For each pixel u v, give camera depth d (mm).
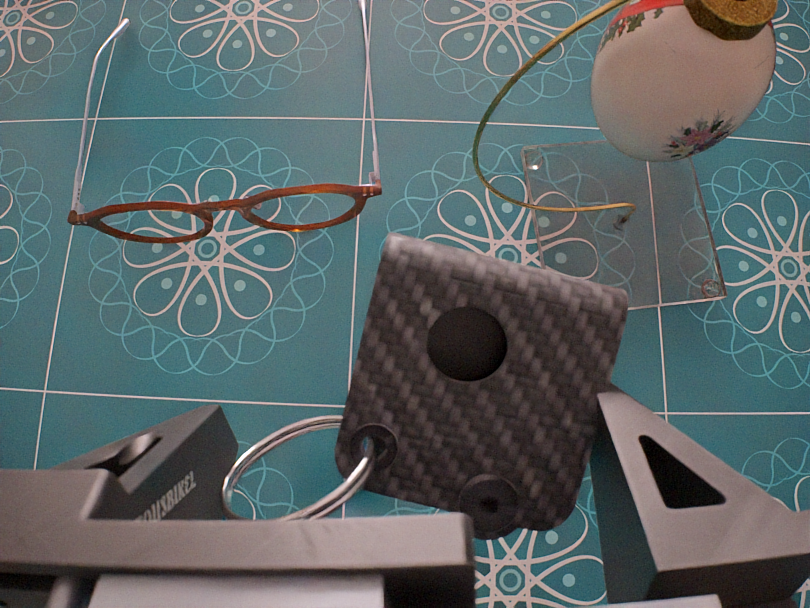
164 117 289
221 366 257
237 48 300
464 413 121
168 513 99
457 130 288
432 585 71
